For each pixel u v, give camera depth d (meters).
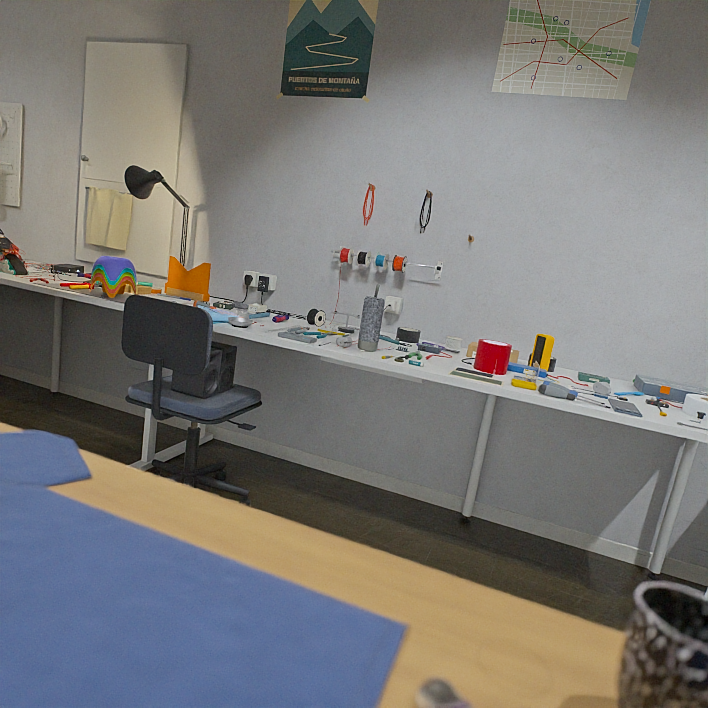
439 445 2.382
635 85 1.947
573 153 2.045
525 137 2.095
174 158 2.629
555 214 2.095
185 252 2.617
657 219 1.979
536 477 2.255
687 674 0.326
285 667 0.378
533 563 2.045
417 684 0.387
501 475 2.305
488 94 2.121
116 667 0.355
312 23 2.324
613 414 1.475
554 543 2.230
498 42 2.084
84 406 2.956
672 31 1.887
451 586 0.513
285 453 2.653
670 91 1.913
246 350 2.659
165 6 2.560
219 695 0.346
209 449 2.638
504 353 1.766
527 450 2.253
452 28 2.134
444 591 0.504
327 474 2.562
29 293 3.111
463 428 2.335
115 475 0.629
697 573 2.085
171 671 0.359
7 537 0.474
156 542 0.501
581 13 1.974
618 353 2.084
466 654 0.425
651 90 1.932
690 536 2.083
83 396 3.063
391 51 2.227
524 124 2.091
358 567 0.521
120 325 2.911
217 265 2.652
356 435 2.515
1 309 3.206
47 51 2.835
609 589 1.947
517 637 0.455
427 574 0.527
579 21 1.979
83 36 2.744
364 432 2.499
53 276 2.475
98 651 0.366
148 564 0.468
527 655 0.435
